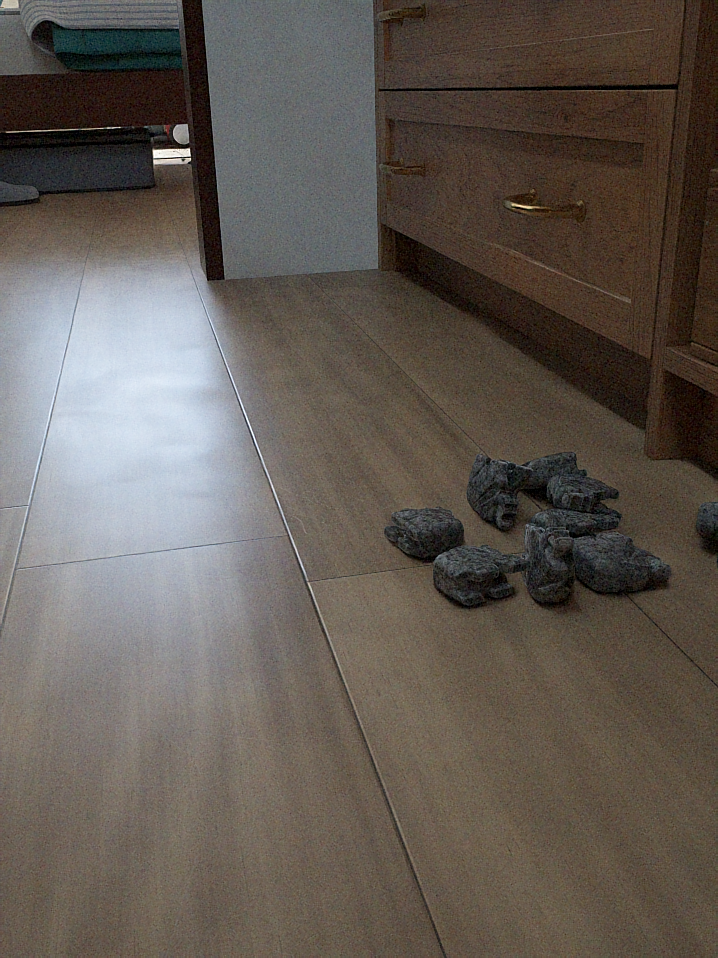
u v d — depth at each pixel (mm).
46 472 802
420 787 429
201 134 1498
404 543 637
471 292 1356
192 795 429
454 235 1219
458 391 976
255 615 574
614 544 594
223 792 430
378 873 383
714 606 567
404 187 1449
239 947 352
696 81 672
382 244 1601
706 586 589
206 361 1115
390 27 1426
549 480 700
